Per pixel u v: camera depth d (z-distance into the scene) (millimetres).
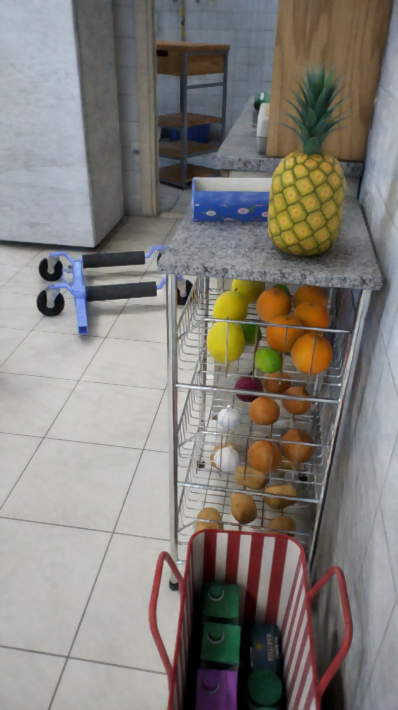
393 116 928
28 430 1782
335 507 1132
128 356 2182
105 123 3065
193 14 5488
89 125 2822
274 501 1352
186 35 5592
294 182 801
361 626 790
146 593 1288
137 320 2442
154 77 3307
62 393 1960
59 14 2502
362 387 957
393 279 797
